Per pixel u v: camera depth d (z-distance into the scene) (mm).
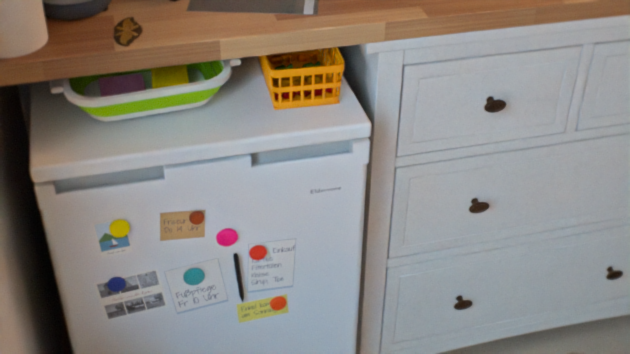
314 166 1441
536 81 1566
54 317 1953
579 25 1512
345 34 1397
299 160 1428
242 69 1556
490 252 1798
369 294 1777
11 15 1254
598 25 1522
